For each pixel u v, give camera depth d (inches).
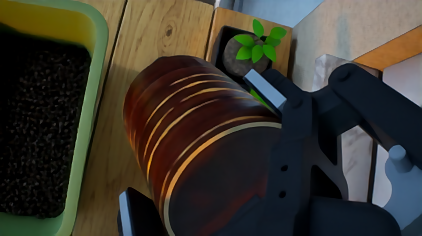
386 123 3.87
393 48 12.62
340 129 5.13
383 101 4.07
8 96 16.39
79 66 17.54
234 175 6.27
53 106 16.48
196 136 5.96
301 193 3.91
